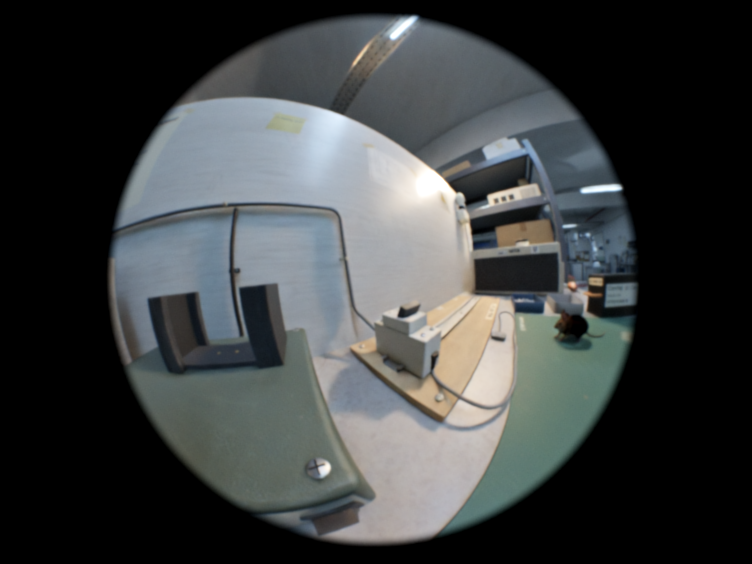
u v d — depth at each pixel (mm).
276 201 153
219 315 107
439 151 1308
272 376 52
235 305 118
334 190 209
